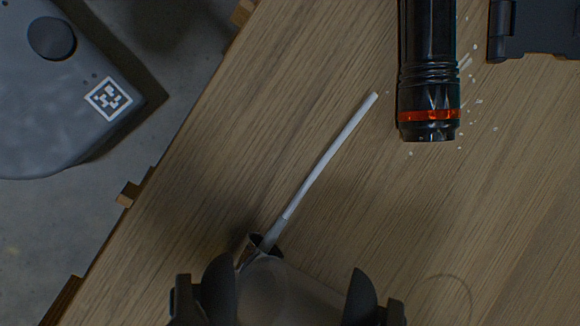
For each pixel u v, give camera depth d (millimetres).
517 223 259
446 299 249
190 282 143
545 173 260
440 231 239
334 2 195
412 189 228
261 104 191
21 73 613
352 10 199
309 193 207
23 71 614
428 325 248
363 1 200
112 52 790
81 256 832
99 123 660
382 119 214
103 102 657
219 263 148
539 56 243
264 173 197
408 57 193
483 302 260
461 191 240
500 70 235
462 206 242
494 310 265
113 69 659
